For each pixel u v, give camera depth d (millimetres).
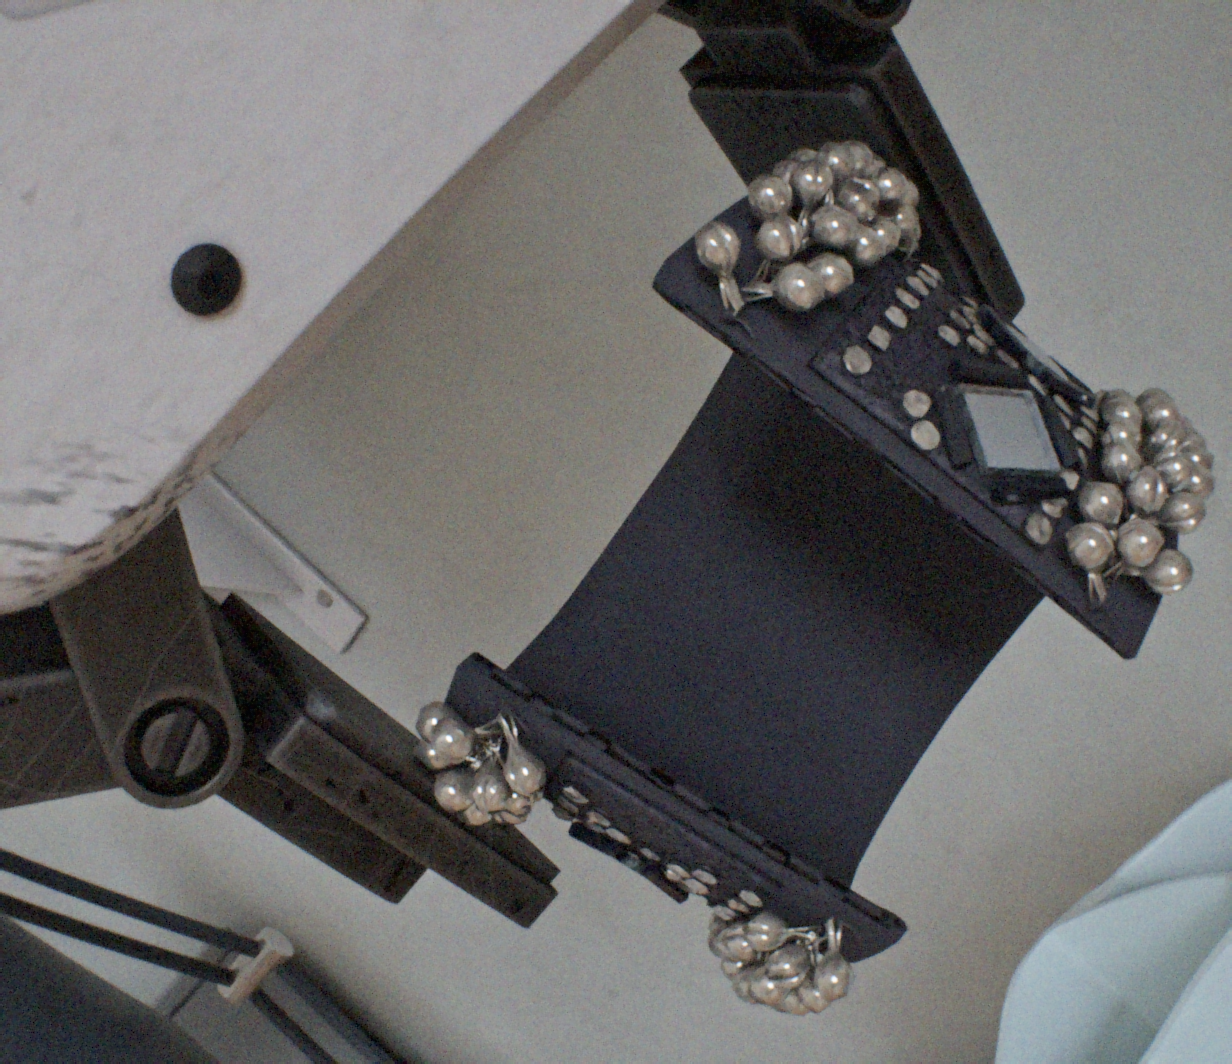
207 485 442
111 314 68
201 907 603
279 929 578
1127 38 254
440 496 403
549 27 78
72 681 93
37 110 61
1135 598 94
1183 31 247
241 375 74
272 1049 532
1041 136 274
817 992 97
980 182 286
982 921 394
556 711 102
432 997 550
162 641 92
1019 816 369
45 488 69
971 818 377
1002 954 398
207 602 120
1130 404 103
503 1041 544
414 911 520
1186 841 228
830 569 149
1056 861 371
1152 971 217
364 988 572
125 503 73
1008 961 398
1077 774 353
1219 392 284
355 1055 554
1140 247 276
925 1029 430
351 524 426
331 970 576
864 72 112
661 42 302
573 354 358
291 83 70
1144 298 282
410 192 77
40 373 67
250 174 70
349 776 103
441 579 420
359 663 458
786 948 99
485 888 116
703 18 125
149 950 406
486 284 358
